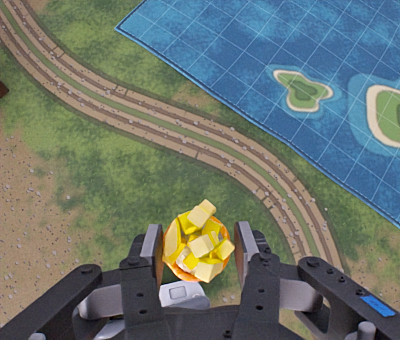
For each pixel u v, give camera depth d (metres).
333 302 0.114
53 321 0.105
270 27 0.555
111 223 0.460
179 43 0.537
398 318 0.098
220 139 0.500
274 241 0.465
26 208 0.458
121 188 0.474
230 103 0.509
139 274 0.130
